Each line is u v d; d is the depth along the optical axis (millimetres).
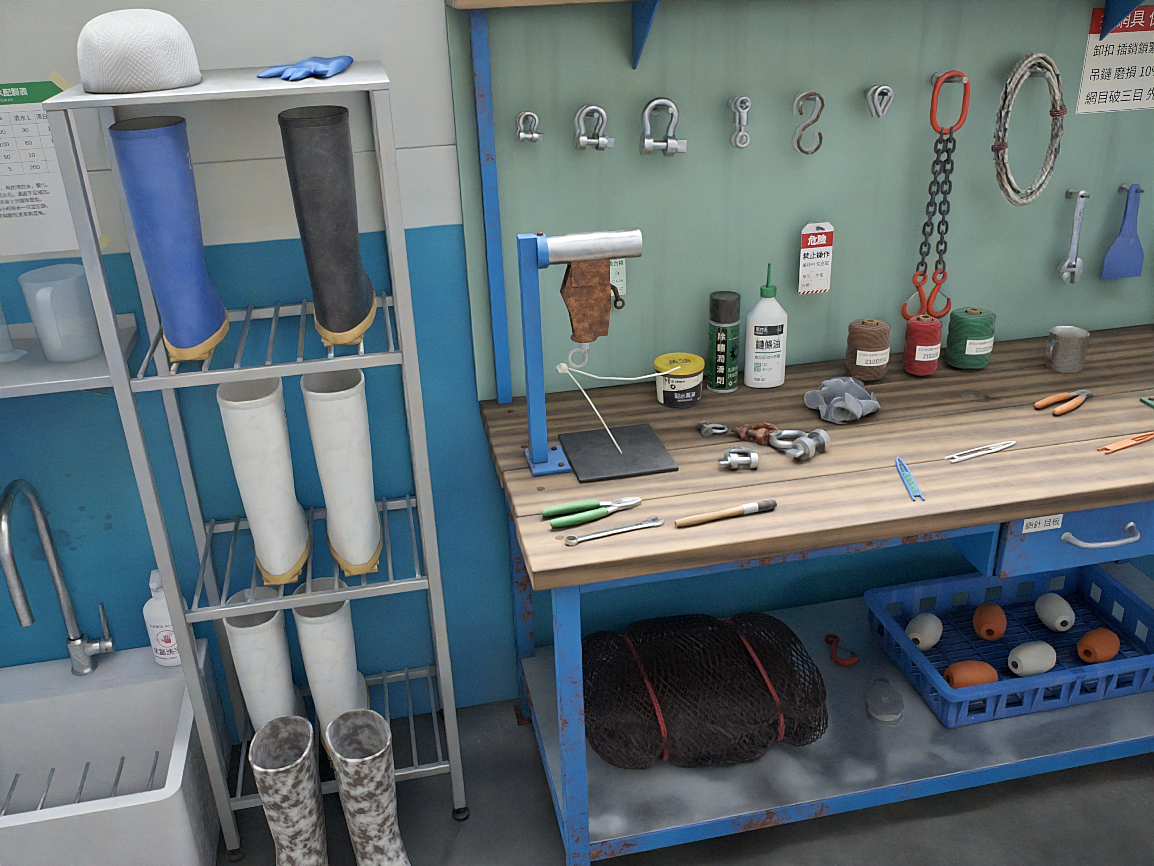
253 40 1842
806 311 2269
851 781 2038
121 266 1955
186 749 1989
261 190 1951
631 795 2026
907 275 2284
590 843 1923
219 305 1819
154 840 1907
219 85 1606
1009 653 2370
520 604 2362
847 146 2131
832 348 2321
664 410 2126
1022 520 1810
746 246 2176
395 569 2351
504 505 2340
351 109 1924
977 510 1728
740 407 2123
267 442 1822
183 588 2261
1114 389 2138
